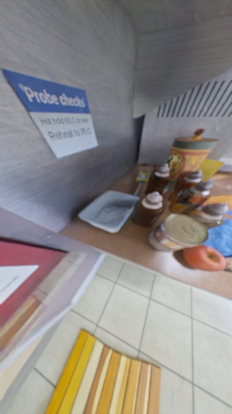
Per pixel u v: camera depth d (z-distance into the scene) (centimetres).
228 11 18.8
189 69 25.7
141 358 54.7
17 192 15.2
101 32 16.7
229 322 64.2
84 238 25.2
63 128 17.3
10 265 14.3
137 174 53.4
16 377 39.9
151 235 23.0
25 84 11.6
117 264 89.9
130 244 23.9
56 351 56.6
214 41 21.9
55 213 23.3
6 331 18.6
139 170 57.5
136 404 44.4
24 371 44.2
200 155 32.5
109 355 53.6
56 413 43.2
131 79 28.2
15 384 41.6
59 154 18.4
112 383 48.0
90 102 19.9
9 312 17.4
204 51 23.2
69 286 50.0
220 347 57.2
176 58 25.0
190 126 39.3
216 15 19.6
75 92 16.7
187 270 19.8
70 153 20.3
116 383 48.0
